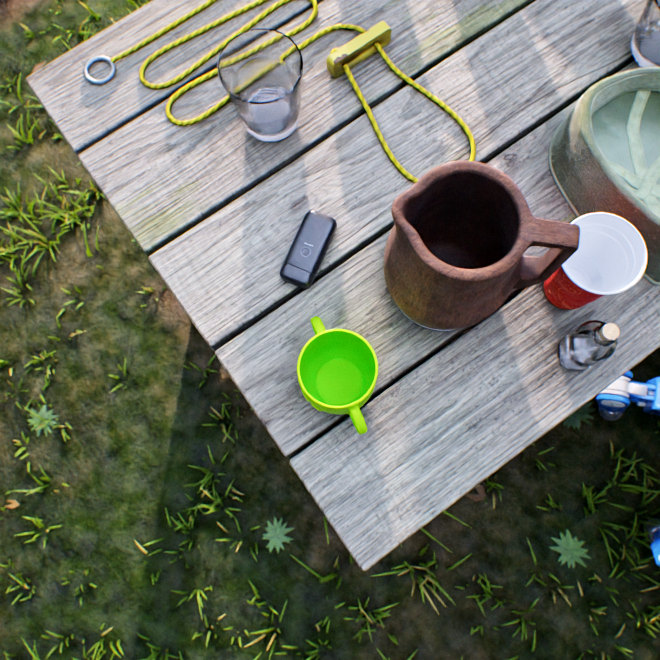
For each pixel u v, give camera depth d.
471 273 0.536
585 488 1.331
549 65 0.780
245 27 0.798
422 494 0.664
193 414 1.432
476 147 0.757
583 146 0.672
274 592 1.338
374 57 0.789
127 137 0.772
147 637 1.324
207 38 0.802
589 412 1.406
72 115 0.781
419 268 0.558
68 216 1.544
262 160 0.760
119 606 1.340
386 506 0.662
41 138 1.606
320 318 0.713
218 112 0.777
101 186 0.758
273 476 1.395
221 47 0.793
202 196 0.752
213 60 0.794
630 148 0.732
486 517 1.361
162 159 0.764
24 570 1.362
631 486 1.346
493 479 1.380
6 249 1.515
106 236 1.538
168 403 1.439
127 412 1.436
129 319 1.487
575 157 0.692
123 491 1.396
